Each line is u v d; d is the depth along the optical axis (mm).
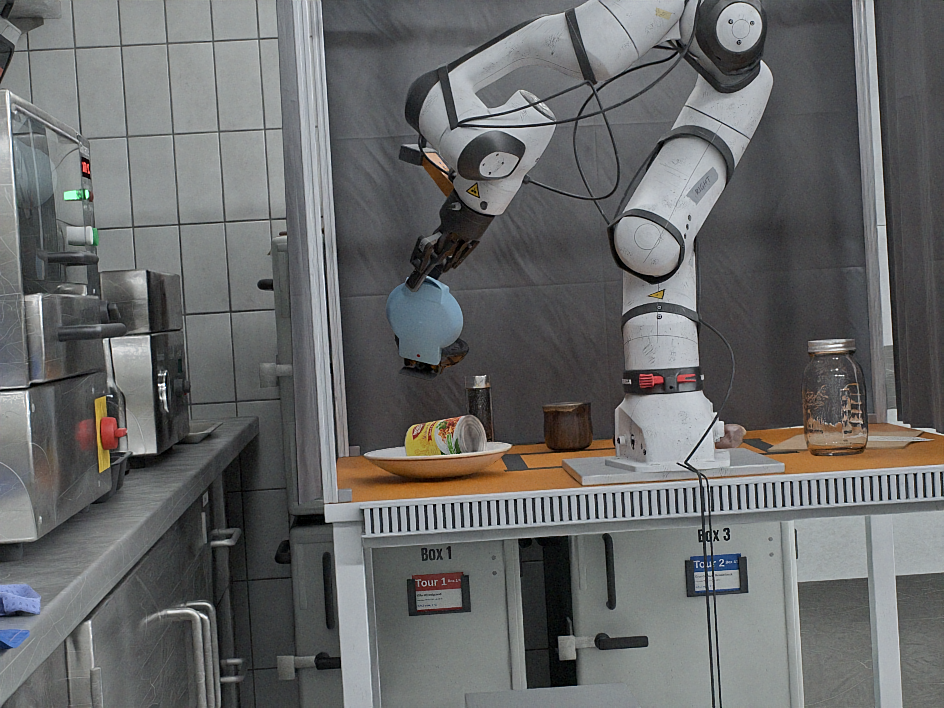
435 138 2572
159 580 2181
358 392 3327
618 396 3362
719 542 3499
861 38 3335
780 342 3379
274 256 3443
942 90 2988
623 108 3356
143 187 4114
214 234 4125
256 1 4119
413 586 3463
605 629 3492
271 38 4123
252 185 4127
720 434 2630
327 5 3317
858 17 3329
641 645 3453
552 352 3368
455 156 2547
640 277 2686
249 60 4120
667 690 3501
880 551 3325
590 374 3360
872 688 4239
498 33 3343
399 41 3324
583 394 3362
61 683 1634
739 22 2521
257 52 4120
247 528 4146
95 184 4108
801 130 3374
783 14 3367
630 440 2650
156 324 2845
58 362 1837
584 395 3362
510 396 3371
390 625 3469
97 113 4104
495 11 3342
